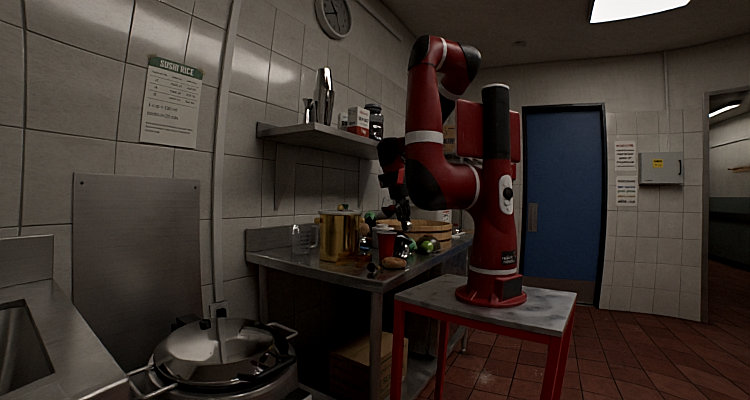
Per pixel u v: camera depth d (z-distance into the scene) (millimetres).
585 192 2870
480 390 1552
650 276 2407
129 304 808
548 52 2759
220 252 1106
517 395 1464
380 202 2202
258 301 1284
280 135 1212
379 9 2154
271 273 1355
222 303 1111
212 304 1072
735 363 1690
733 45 2168
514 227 820
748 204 3894
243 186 1227
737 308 2530
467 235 1982
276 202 1376
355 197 1933
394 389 858
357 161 1946
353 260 1130
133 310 817
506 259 781
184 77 972
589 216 2840
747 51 2135
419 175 805
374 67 2105
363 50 1980
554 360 578
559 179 3015
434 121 814
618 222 2593
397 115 2415
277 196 1381
